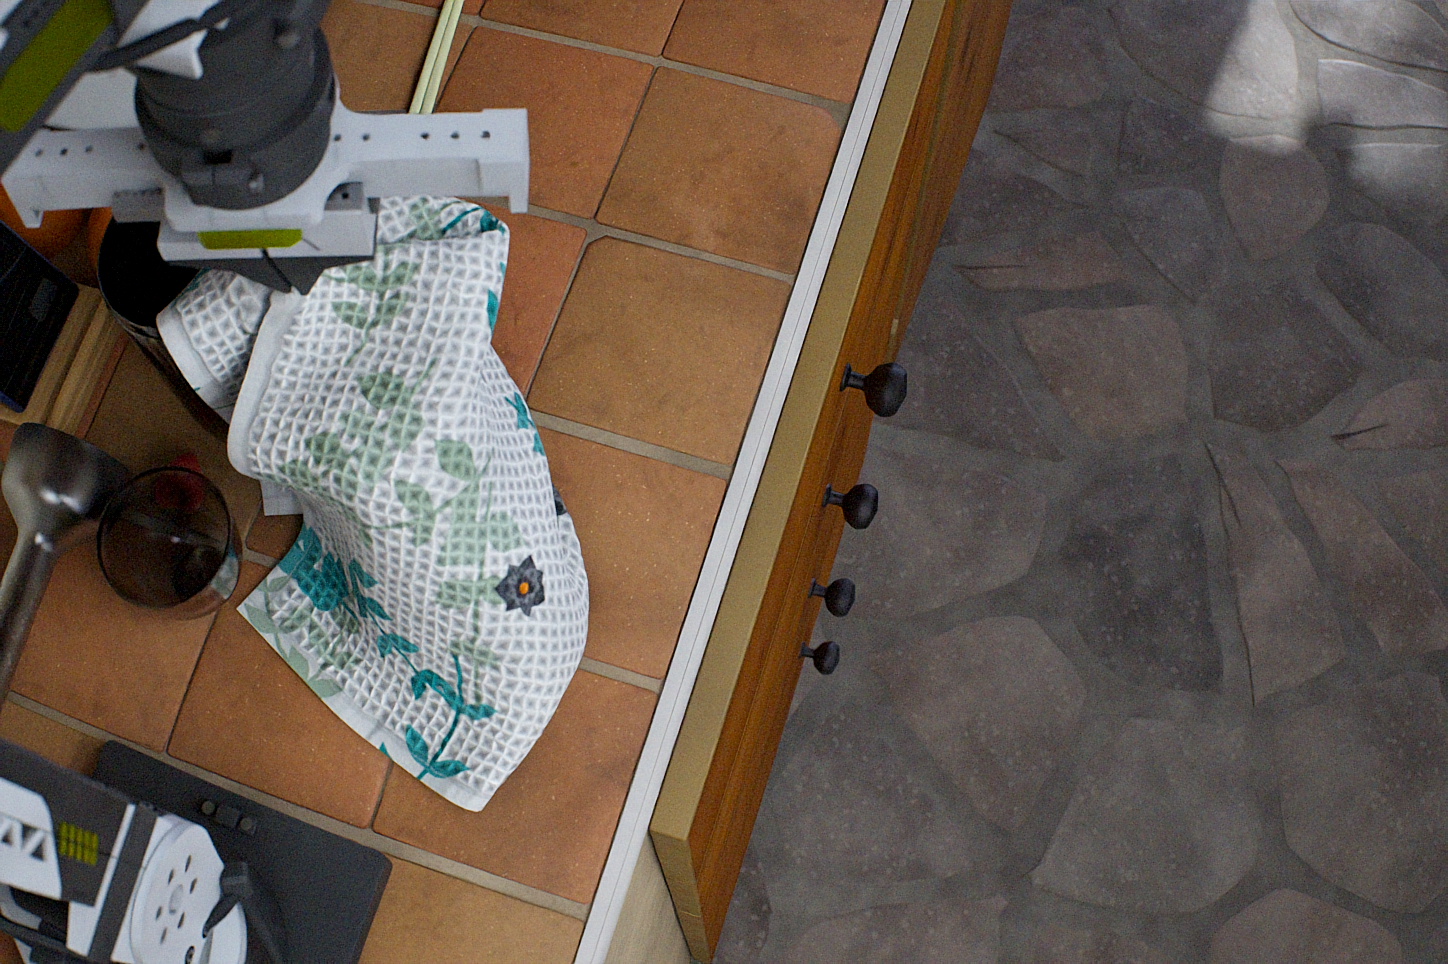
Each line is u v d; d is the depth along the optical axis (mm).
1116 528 1678
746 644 722
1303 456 1708
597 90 785
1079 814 1572
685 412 723
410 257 606
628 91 784
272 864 636
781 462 752
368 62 793
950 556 1668
